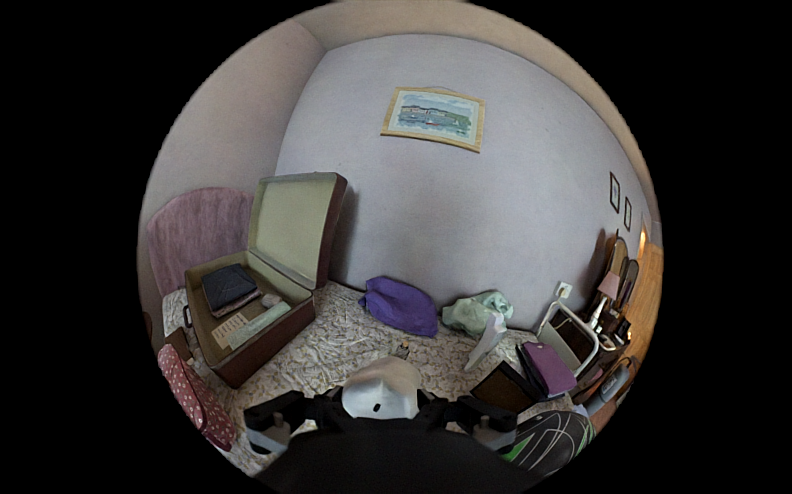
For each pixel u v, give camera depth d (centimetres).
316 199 46.8
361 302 59.0
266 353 23.1
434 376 35.1
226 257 40.4
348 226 69.0
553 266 51.2
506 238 55.1
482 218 55.5
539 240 50.7
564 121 23.2
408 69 36.5
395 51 30.4
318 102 50.2
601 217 31.5
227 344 18.6
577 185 34.7
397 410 8.1
